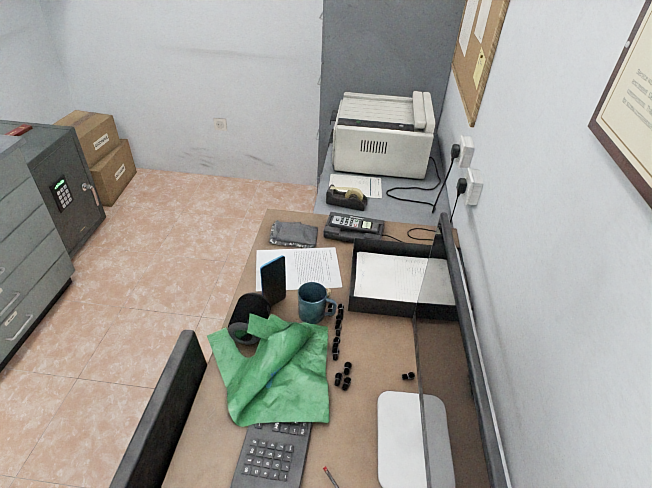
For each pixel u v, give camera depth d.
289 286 1.270
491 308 1.078
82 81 2.750
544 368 0.764
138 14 2.450
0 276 1.720
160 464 0.861
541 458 0.739
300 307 1.140
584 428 0.622
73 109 2.857
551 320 0.758
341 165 1.795
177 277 2.316
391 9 1.842
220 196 2.901
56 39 2.597
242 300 1.112
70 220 2.302
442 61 1.951
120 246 2.483
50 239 1.981
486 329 1.098
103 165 2.647
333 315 1.195
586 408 0.623
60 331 2.020
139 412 1.740
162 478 0.872
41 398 1.767
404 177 1.799
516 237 0.963
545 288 0.794
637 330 0.533
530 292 0.858
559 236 0.762
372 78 2.036
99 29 2.529
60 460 1.588
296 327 1.051
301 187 3.024
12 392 1.781
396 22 1.871
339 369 1.066
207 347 1.988
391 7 1.837
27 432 1.660
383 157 1.749
